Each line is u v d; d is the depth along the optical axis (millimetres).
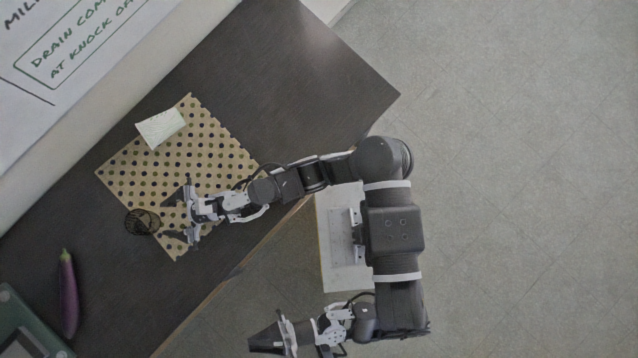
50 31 959
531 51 2411
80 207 1437
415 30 2425
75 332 1361
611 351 2258
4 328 1379
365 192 1154
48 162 1338
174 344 2269
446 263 2303
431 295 2288
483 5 2437
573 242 2311
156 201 1437
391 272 1100
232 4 1482
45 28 942
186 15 1328
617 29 2421
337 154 1252
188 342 2269
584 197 2334
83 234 1428
